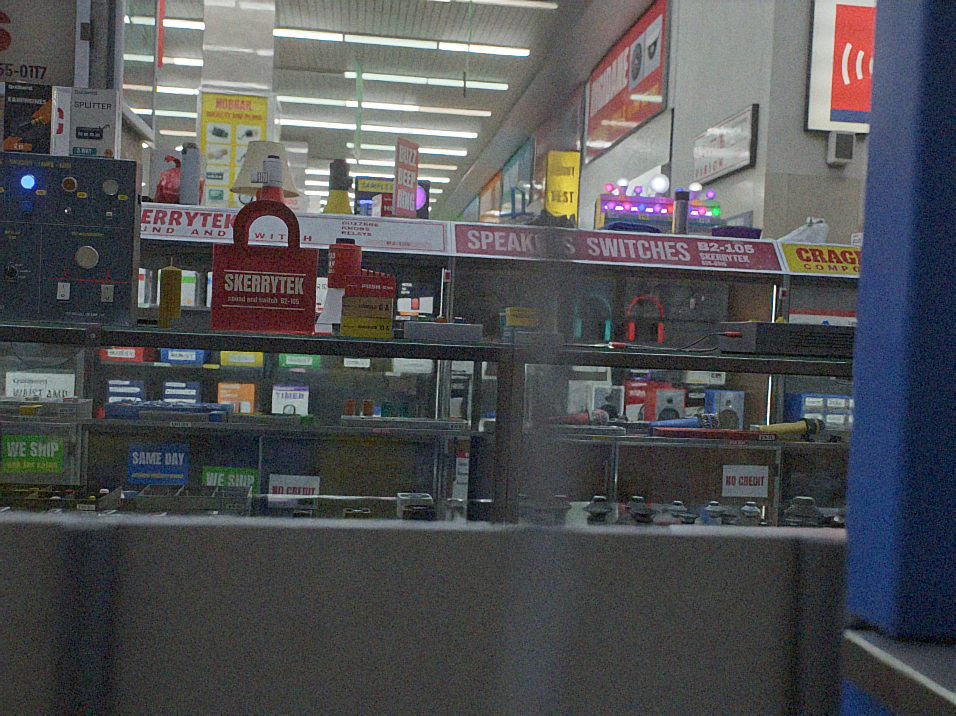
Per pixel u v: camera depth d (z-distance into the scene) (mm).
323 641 518
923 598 629
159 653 508
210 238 3581
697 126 9704
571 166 91
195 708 511
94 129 2151
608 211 4541
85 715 484
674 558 541
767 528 1010
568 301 92
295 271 2191
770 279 3834
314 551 517
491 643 530
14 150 2131
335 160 3932
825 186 8103
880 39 673
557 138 90
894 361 637
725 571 545
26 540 499
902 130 640
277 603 515
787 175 8061
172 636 509
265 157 4183
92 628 484
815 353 2317
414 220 3771
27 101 2133
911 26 636
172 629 509
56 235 2135
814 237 4574
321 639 518
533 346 91
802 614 539
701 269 3799
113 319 2153
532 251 91
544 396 91
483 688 530
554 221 90
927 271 624
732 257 3863
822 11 8000
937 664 588
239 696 514
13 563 498
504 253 3721
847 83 8041
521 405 92
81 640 482
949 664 589
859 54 8047
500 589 529
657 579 540
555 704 93
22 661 500
